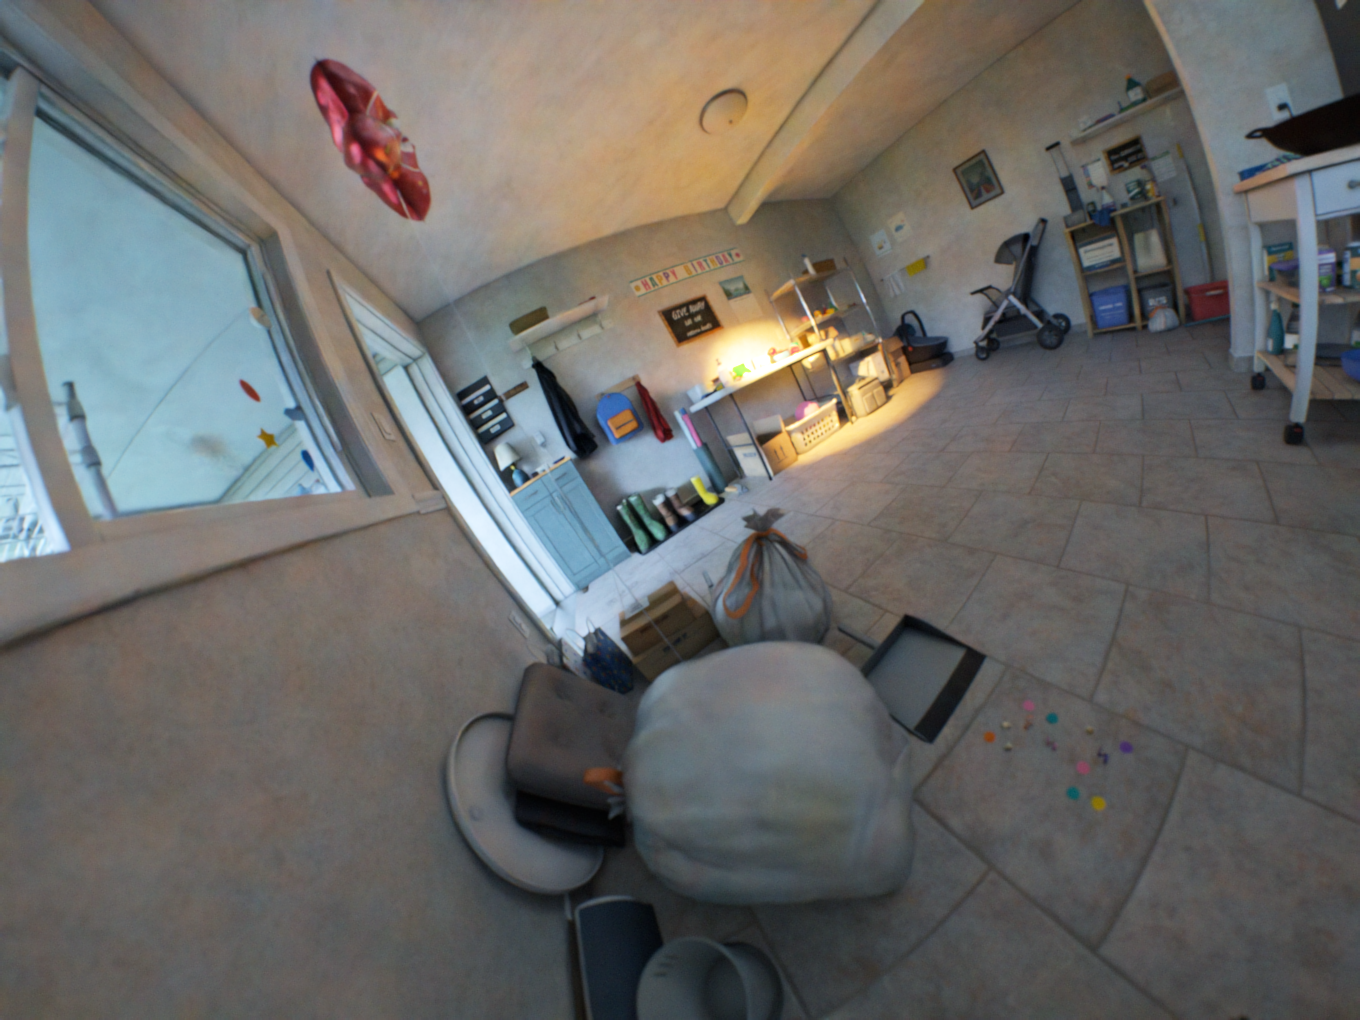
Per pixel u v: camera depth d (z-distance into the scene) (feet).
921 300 8.661
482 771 1.478
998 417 4.020
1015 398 4.175
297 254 1.544
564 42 1.591
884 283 9.419
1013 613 1.690
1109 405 2.428
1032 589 1.712
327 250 2.227
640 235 6.822
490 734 1.816
